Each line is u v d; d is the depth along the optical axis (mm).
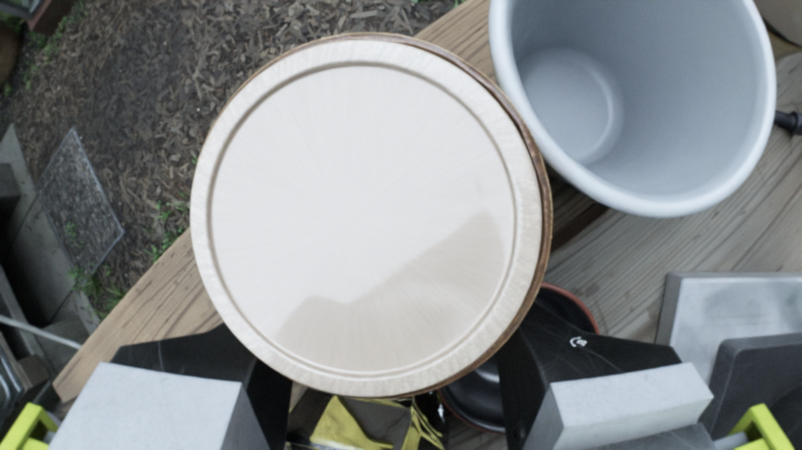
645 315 178
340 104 70
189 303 213
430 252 71
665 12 100
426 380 72
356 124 70
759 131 74
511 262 68
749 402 142
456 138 68
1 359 837
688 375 70
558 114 166
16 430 61
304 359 77
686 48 102
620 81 152
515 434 88
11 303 996
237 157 74
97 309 1250
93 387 67
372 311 74
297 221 74
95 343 231
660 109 127
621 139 155
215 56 1075
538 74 165
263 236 75
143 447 57
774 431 60
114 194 1182
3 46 1092
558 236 200
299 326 76
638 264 176
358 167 71
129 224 1184
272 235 75
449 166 69
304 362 76
